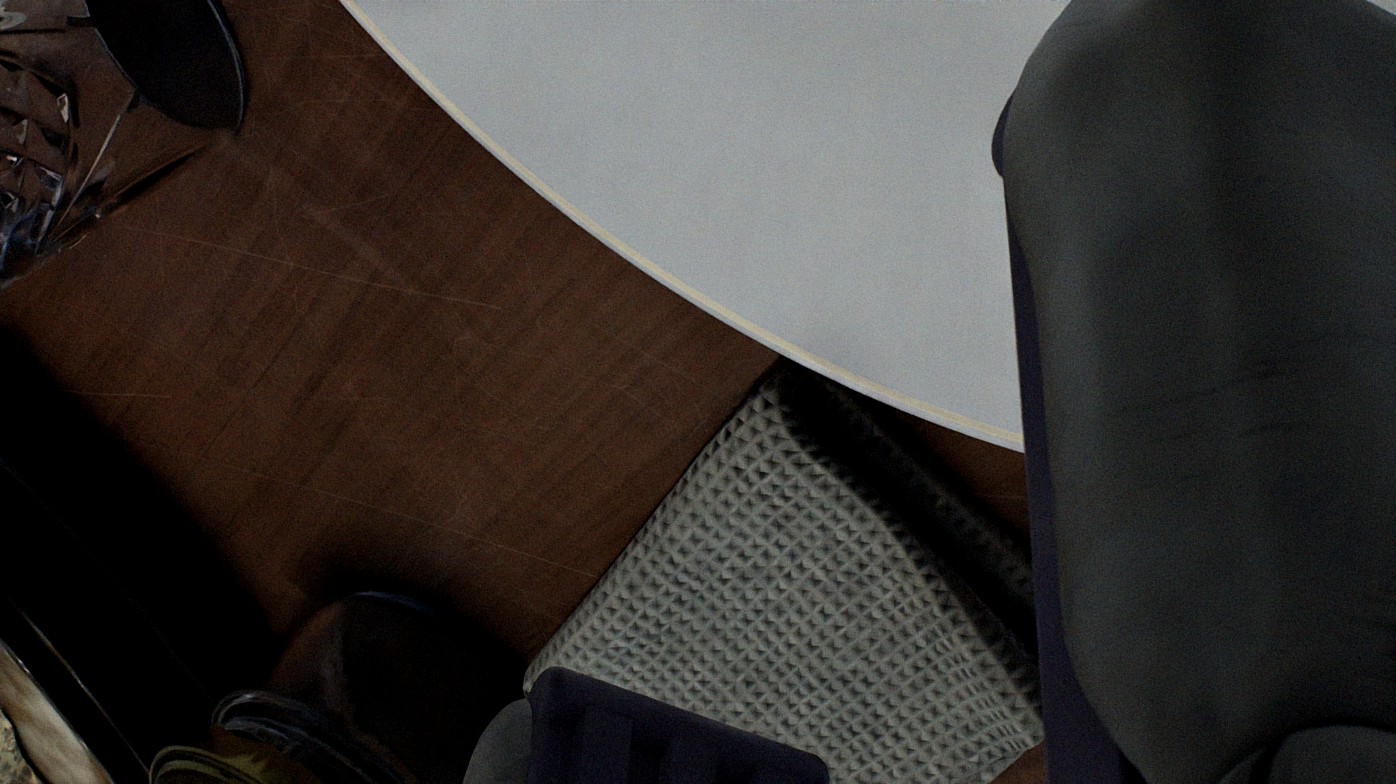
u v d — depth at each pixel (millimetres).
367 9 307
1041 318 67
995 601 323
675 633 372
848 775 365
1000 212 263
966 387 277
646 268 301
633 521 386
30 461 499
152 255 441
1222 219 61
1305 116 64
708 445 343
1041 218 69
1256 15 66
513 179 349
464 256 370
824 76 271
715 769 104
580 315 359
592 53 290
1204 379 58
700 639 368
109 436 507
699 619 366
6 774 617
